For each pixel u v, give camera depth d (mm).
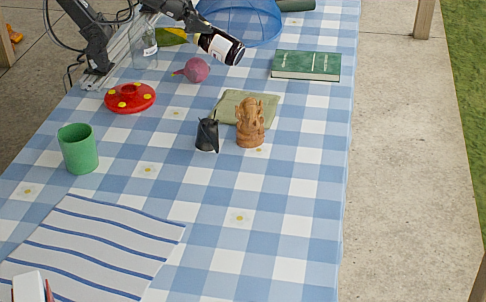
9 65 3261
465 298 1972
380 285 2021
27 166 1380
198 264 1132
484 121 2789
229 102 1570
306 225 1211
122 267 1128
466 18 3683
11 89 3088
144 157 1400
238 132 1403
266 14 1832
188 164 1376
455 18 3685
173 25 1968
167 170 1360
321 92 1619
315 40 1866
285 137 1455
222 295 1072
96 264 1135
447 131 2730
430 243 2173
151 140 1454
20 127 2809
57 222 1228
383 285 2021
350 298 1979
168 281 1100
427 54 3320
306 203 1264
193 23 1550
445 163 2543
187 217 1235
